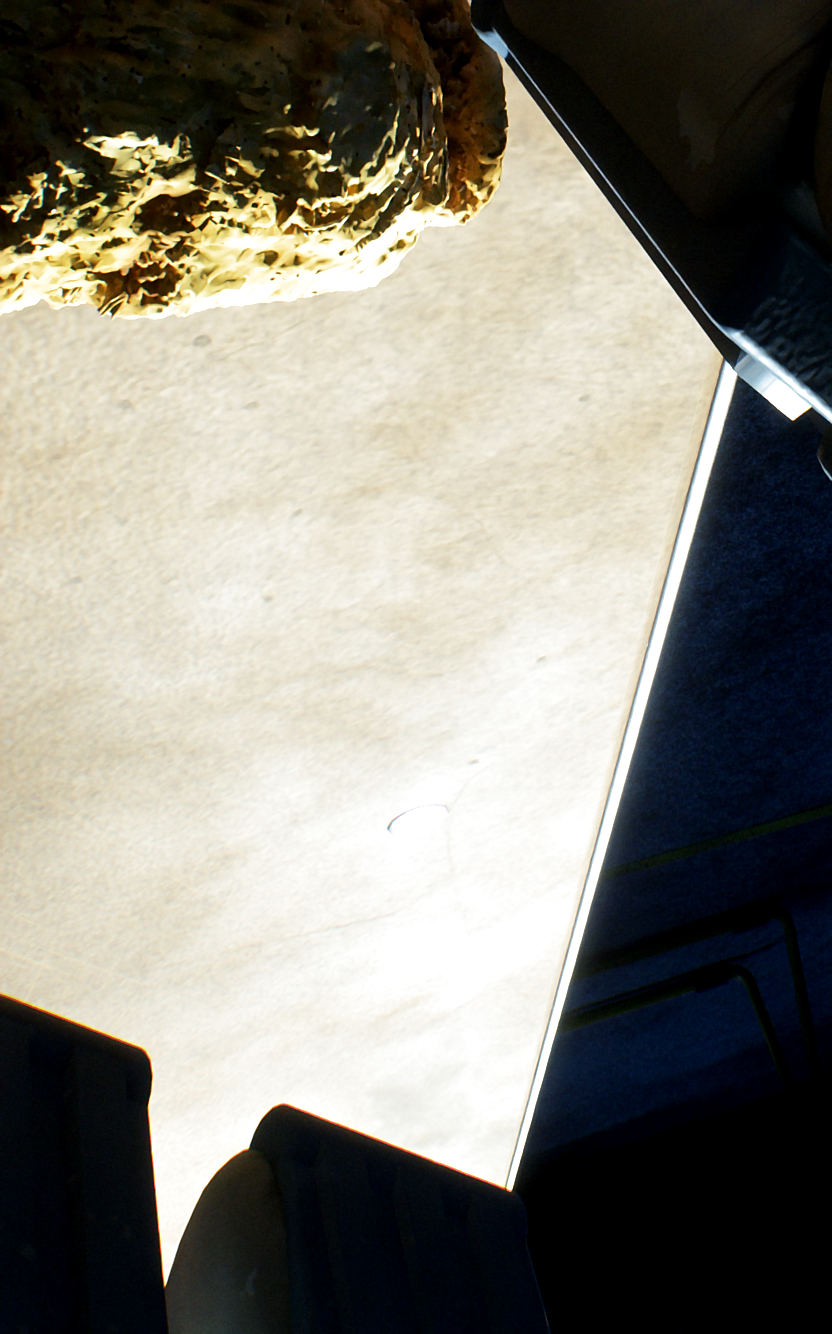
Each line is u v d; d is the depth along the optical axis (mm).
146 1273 80
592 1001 3966
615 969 3833
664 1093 4903
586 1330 5446
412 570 239
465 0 156
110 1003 325
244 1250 89
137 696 241
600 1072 4487
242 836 287
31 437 190
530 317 203
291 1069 391
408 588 242
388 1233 94
